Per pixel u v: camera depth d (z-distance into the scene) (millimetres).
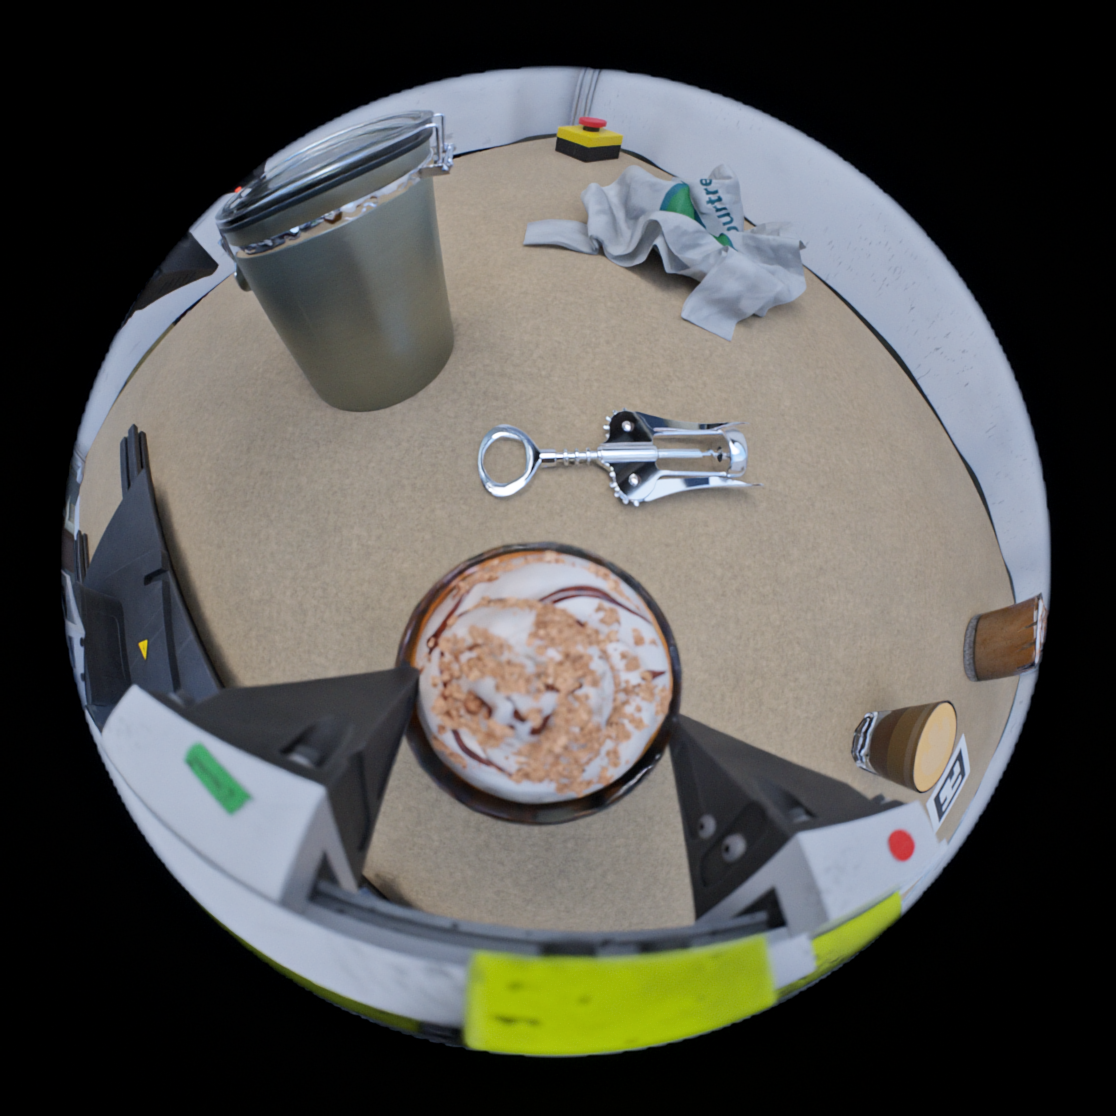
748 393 310
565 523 271
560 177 371
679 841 232
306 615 243
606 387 297
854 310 443
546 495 274
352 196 112
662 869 227
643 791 239
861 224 251
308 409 273
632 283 327
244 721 52
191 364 275
